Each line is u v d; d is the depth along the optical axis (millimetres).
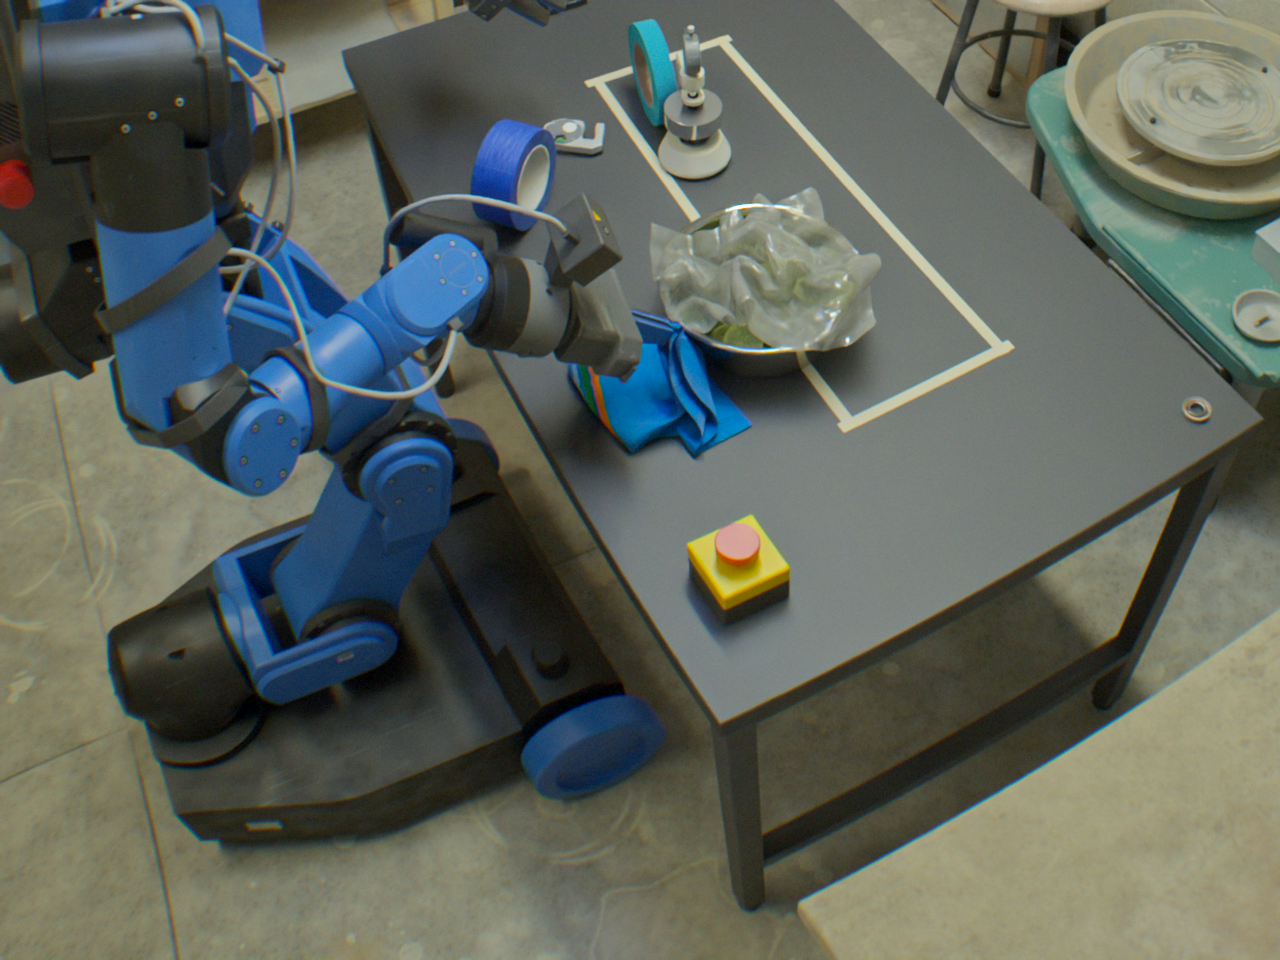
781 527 1229
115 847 1443
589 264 1146
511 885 1493
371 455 1334
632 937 1455
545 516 1997
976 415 1354
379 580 1490
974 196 1613
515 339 1147
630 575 1170
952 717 1773
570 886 1504
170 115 787
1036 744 1742
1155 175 2002
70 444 1952
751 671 1100
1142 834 879
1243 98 2153
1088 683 1637
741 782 1189
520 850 1537
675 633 1125
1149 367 1416
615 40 1803
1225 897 834
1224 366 1869
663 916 1485
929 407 1358
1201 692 984
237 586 1474
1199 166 2135
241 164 1049
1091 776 921
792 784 1669
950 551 1220
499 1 1523
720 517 1232
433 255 1081
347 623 1463
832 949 796
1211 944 803
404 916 1433
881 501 1261
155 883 1416
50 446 1940
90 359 1079
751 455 1294
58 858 1424
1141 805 900
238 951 1367
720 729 1061
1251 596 1956
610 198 1566
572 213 1172
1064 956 797
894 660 1847
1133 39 2318
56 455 1928
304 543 1507
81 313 1036
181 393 819
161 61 780
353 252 2401
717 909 1502
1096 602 1944
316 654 1433
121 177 777
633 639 1837
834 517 1243
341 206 2493
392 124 1634
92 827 1459
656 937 1459
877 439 1321
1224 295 1941
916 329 1442
